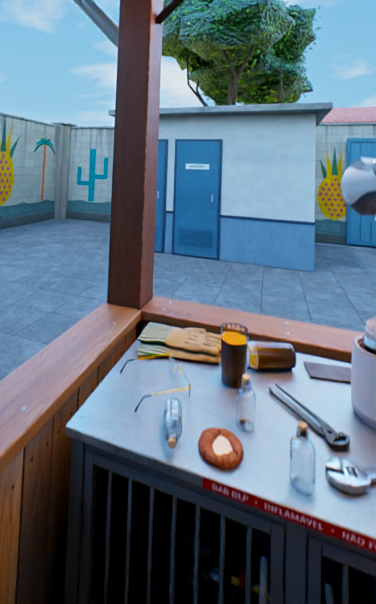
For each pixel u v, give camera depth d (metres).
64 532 0.787
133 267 1.210
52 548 0.743
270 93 10.391
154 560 1.072
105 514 0.797
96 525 0.755
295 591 0.525
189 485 0.594
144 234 1.219
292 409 0.722
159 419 0.691
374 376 0.684
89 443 0.644
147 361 0.900
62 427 0.771
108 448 0.630
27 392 0.730
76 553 0.661
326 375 0.856
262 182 5.466
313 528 0.504
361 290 4.374
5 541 0.608
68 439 0.796
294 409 0.721
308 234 5.175
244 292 4.144
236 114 5.646
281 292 4.190
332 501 0.530
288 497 0.533
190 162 5.875
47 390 0.739
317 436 0.661
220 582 0.574
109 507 0.654
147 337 0.968
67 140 9.696
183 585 0.847
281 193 5.353
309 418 0.709
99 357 0.894
